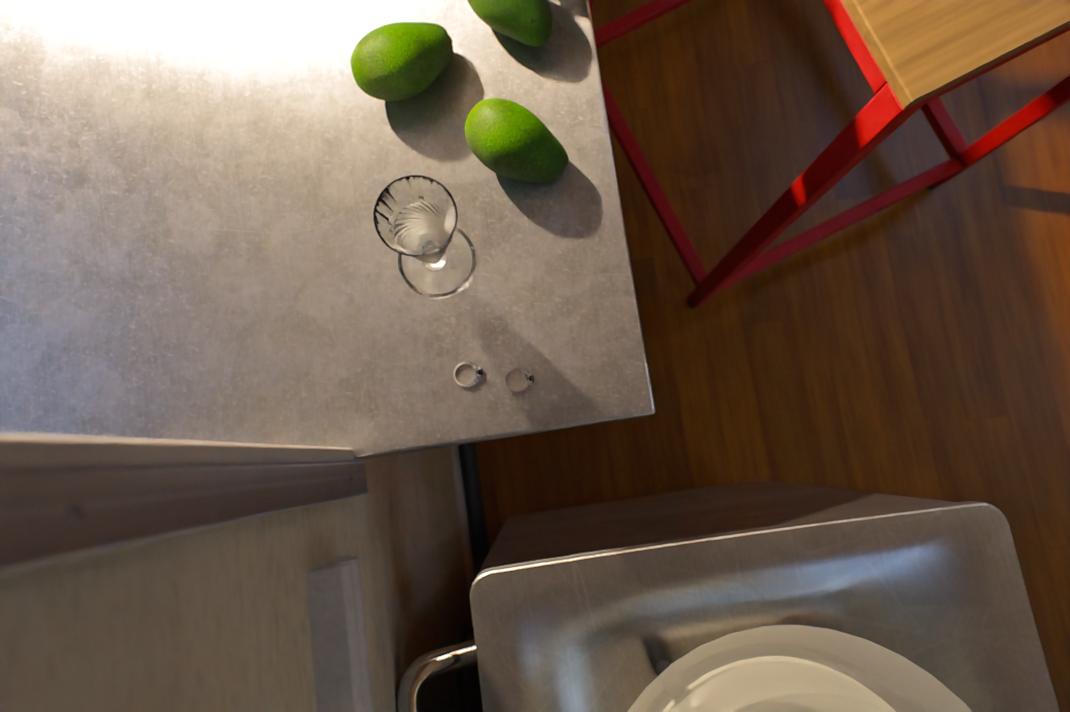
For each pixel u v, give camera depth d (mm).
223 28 719
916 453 1584
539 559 770
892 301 1623
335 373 679
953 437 1589
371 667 651
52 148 704
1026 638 700
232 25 719
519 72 714
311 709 493
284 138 706
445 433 673
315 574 512
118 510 281
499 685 693
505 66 715
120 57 715
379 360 681
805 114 1674
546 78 714
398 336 684
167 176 701
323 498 529
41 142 705
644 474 1578
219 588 383
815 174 887
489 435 673
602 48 1693
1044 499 1574
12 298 687
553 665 695
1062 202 1649
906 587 704
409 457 975
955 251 1637
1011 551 709
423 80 675
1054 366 1607
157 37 717
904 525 711
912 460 1583
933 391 1600
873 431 1590
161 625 326
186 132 706
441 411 675
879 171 1658
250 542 428
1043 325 1617
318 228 696
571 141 706
